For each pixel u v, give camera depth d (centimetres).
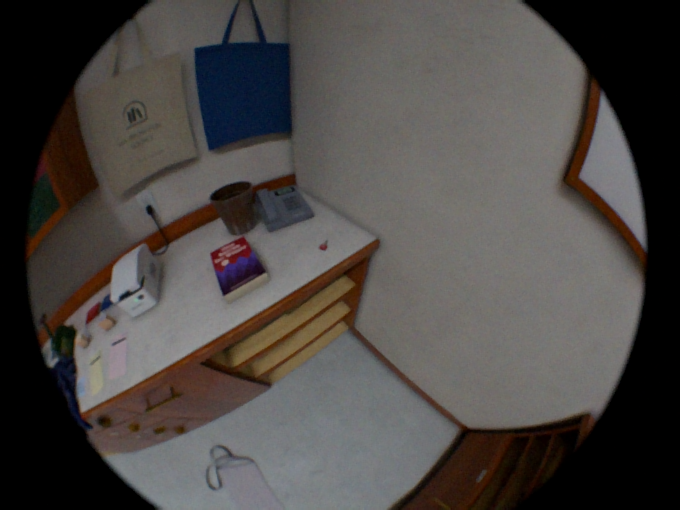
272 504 28.1
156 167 36.9
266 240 57.2
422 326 59.9
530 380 24.5
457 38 12.1
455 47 13.9
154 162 35.4
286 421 74.3
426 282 50.3
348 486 43.1
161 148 34.7
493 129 19.3
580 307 12.5
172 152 38.6
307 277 46.5
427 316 55.7
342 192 62.7
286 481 43.5
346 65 32.6
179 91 27.5
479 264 33.9
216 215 66.3
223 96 39.2
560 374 15.2
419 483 38.6
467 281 38.3
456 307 44.1
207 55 24.9
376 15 17.1
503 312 31.3
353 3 16.5
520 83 10.0
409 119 31.4
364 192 54.4
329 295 74.5
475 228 31.7
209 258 50.3
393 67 25.5
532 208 19.5
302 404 83.6
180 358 26.7
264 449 58.2
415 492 33.8
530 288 23.9
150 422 23.6
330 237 58.8
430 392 74.6
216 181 60.1
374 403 84.5
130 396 15.1
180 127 35.6
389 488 39.6
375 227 58.0
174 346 28.2
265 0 18.6
